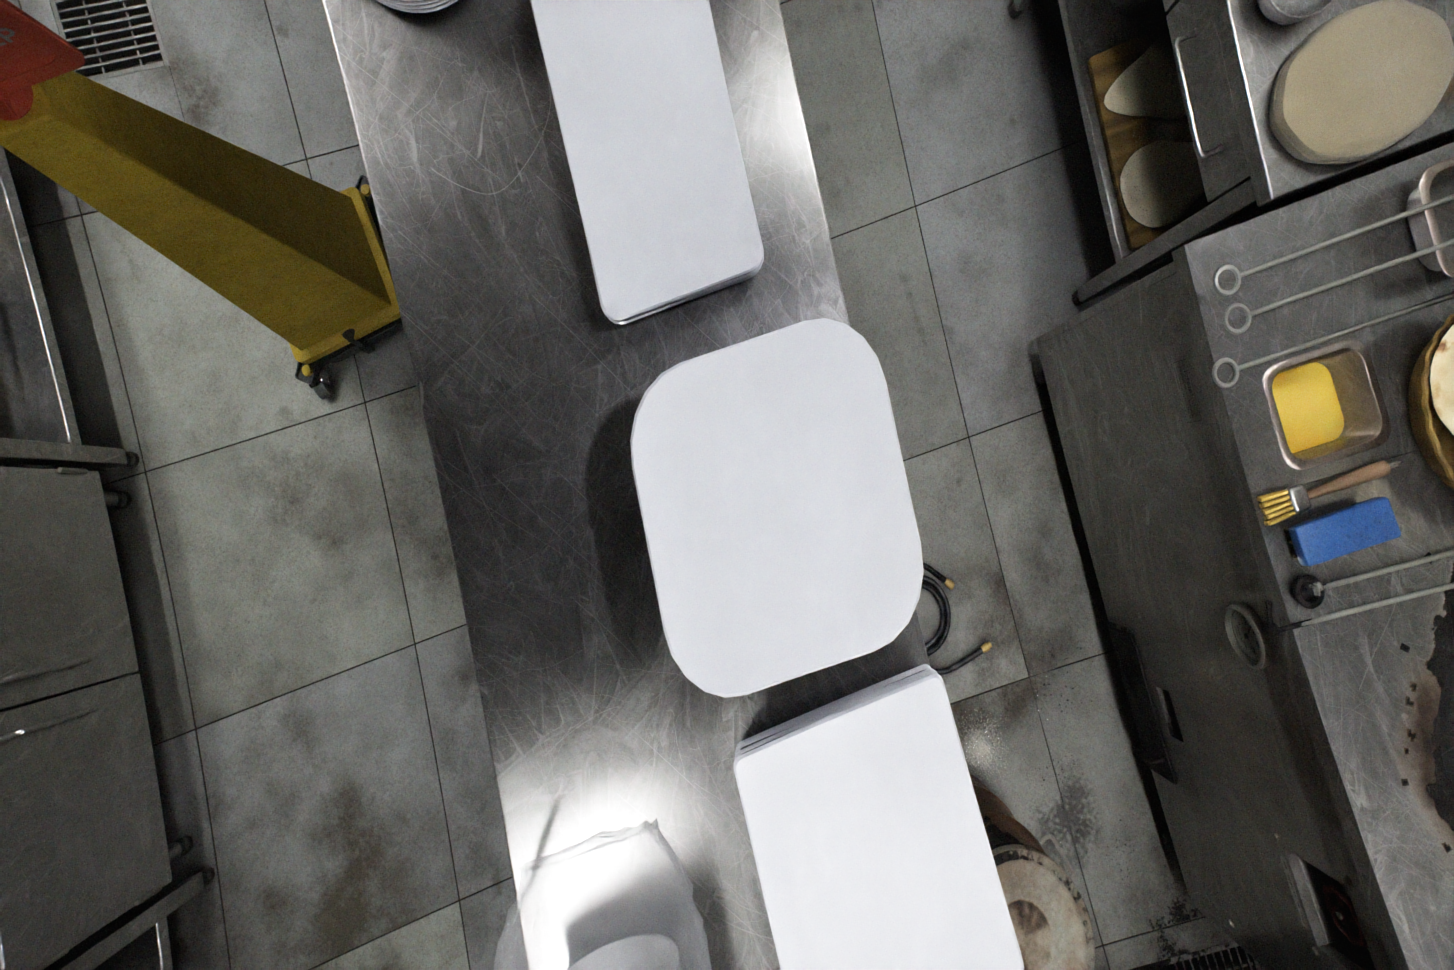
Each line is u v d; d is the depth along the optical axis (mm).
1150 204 2161
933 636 2429
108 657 2187
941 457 2455
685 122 884
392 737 2412
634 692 884
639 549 891
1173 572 1925
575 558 891
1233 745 1875
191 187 1680
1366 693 1536
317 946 2385
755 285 906
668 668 885
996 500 2449
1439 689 1537
